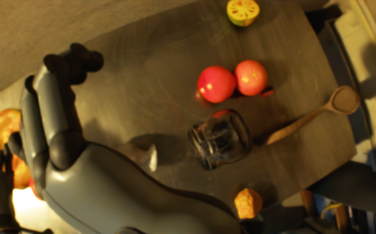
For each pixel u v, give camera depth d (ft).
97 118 1.663
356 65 2.436
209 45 1.764
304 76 1.819
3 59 1.595
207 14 1.780
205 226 0.323
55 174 0.274
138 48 1.718
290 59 1.817
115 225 0.297
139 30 1.727
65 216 0.317
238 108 1.753
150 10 2.193
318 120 1.807
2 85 1.990
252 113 1.760
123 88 1.692
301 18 1.857
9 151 1.117
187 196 0.347
